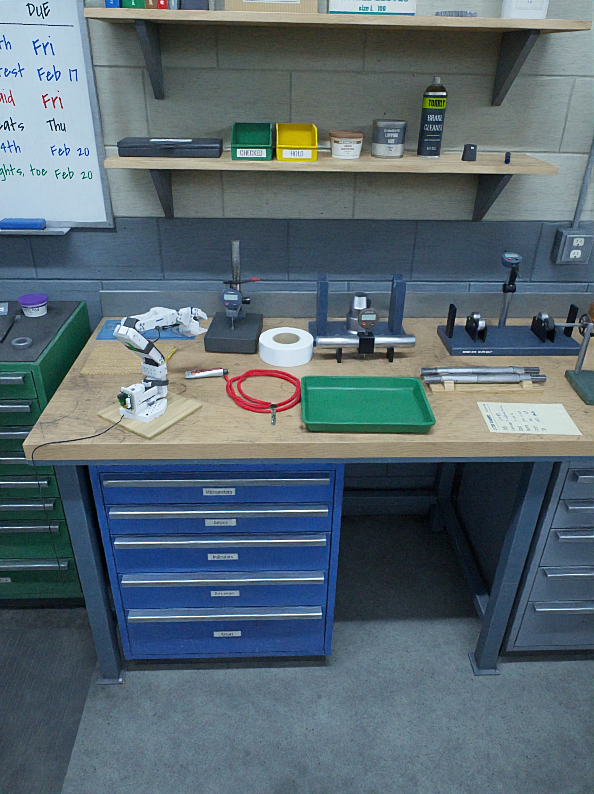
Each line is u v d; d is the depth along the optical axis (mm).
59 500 1765
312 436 1367
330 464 1442
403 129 1615
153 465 1423
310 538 1534
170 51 1616
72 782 1549
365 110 1708
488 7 1594
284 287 1964
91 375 1604
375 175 1798
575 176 1823
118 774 1568
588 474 1465
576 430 1410
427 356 1746
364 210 1849
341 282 1963
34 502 1748
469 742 1660
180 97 1672
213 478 1422
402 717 1719
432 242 1908
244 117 1704
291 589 1651
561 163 1803
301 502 1500
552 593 1702
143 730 1671
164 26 1587
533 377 1576
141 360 1679
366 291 1959
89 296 1953
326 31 1607
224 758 1609
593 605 1714
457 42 1632
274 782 1559
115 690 1774
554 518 1559
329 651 1791
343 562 2242
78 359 1685
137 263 1904
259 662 1866
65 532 1828
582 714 1738
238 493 1474
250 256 1907
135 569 1590
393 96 1693
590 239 1861
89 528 1511
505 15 1503
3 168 1735
